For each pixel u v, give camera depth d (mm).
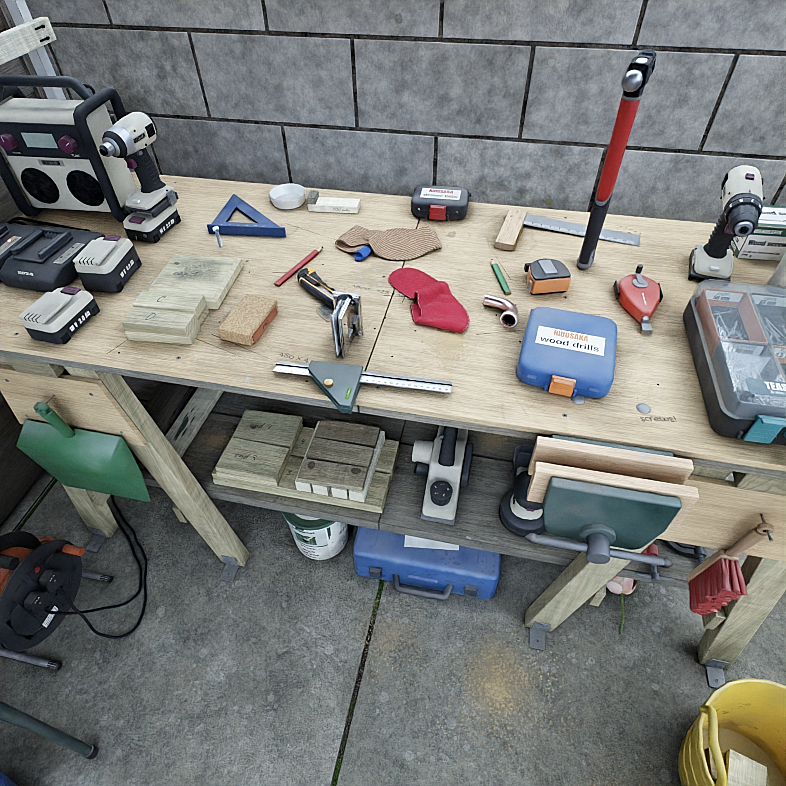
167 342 985
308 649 1439
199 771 1260
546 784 1230
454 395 882
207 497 1416
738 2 1161
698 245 1108
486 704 1342
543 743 1284
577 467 830
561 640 1441
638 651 1419
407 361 939
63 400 1129
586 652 1420
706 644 1338
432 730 1306
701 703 1334
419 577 1488
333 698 1358
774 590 1078
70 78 1114
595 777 1237
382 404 873
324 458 1358
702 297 948
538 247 1175
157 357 960
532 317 950
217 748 1290
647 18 1214
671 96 1310
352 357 949
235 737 1305
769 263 1116
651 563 789
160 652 1441
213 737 1306
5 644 1290
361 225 1253
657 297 1002
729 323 934
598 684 1367
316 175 1661
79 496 1495
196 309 993
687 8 1186
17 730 1324
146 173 1176
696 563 1246
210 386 965
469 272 1116
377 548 1481
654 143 1392
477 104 1419
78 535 1683
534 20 1263
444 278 1104
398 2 1296
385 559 1463
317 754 1278
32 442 1185
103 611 1519
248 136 1619
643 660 1404
